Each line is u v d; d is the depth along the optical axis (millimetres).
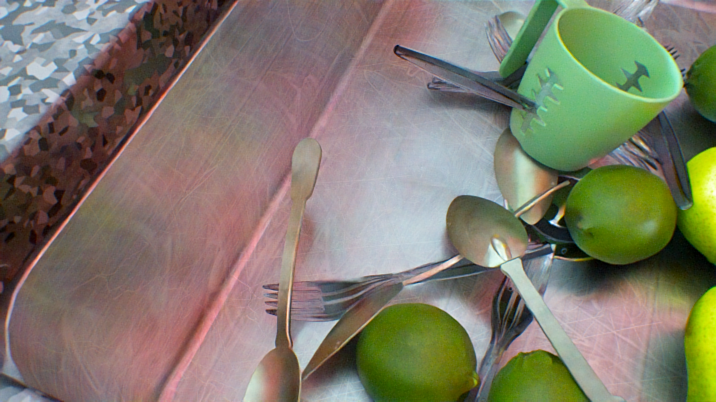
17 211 208
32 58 225
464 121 462
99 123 234
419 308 323
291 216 379
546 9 421
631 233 344
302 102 426
